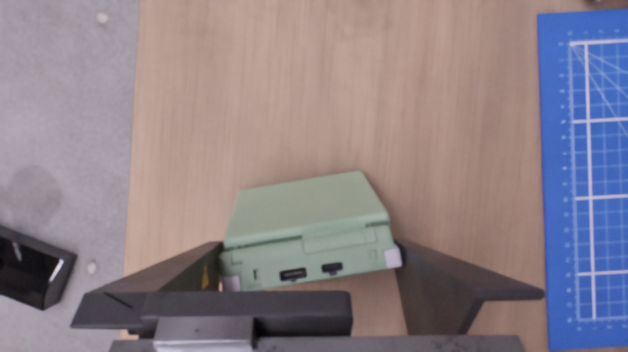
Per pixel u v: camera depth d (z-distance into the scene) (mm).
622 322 269
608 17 261
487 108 265
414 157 266
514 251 269
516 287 112
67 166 1157
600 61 262
